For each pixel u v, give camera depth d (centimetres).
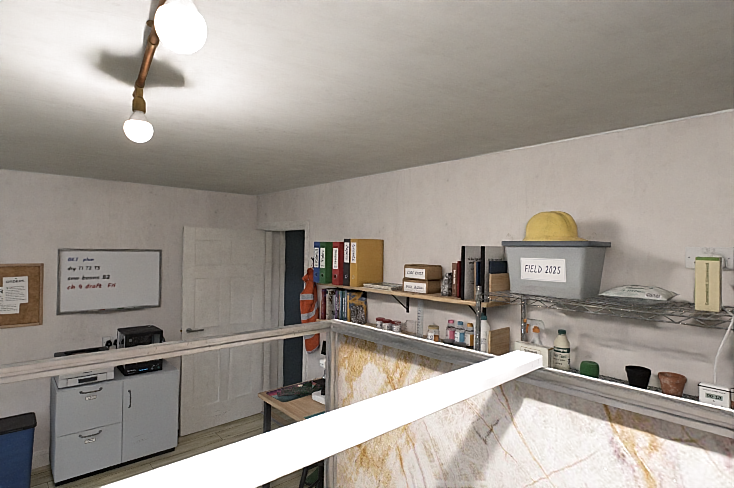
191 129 196.6
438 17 97.9
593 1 90.7
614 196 187.3
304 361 374.4
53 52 119.1
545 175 211.5
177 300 398.2
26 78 138.3
